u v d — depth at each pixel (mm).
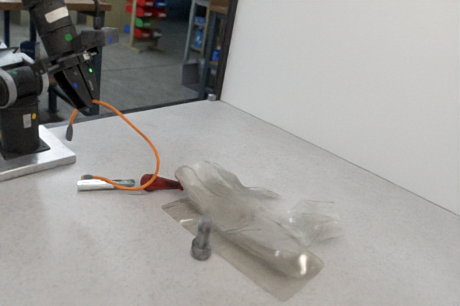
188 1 8339
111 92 3395
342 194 796
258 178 791
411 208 796
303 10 947
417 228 726
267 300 494
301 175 840
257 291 505
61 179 649
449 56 750
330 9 900
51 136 745
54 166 675
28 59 654
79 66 595
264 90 1082
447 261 641
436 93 785
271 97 1071
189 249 556
